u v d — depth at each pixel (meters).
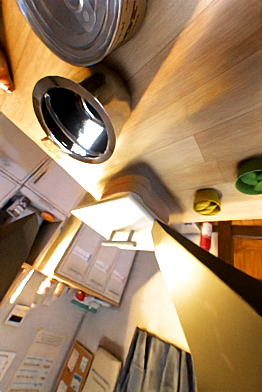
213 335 0.053
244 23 0.120
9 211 1.063
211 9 0.121
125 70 0.166
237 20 0.120
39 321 1.415
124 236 0.305
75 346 1.538
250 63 0.133
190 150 0.209
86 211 0.277
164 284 1.413
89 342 1.489
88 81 0.141
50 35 0.120
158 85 0.166
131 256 1.740
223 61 0.137
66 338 1.553
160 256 0.085
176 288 0.072
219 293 0.051
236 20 0.121
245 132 0.171
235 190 0.233
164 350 1.083
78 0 0.101
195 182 0.247
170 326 1.191
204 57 0.139
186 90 0.161
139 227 0.253
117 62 0.163
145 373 1.067
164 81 0.161
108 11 0.100
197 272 0.059
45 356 1.417
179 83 0.158
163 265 0.083
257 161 0.183
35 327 1.390
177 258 0.071
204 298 0.056
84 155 0.187
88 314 1.688
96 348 1.416
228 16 0.120
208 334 0.055
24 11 0.113
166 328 1.198
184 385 0.925
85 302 1.515
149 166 0.255
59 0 0.105
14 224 0.068
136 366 1.103
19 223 0.070
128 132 0.220
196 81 0.153
